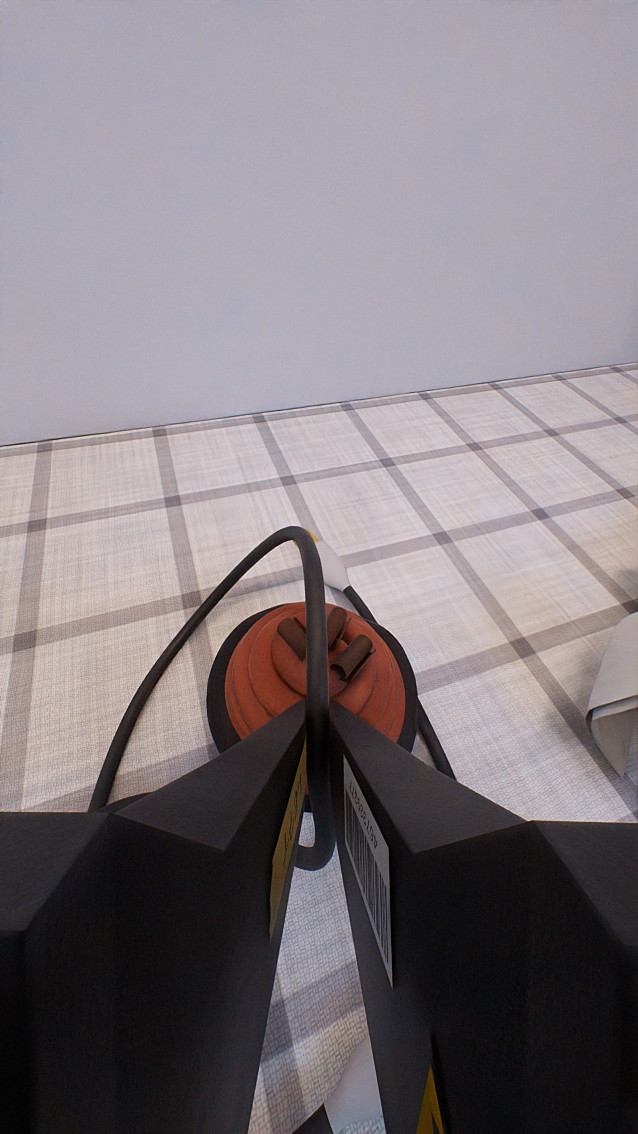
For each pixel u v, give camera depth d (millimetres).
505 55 183
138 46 148
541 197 234
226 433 261
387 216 215
